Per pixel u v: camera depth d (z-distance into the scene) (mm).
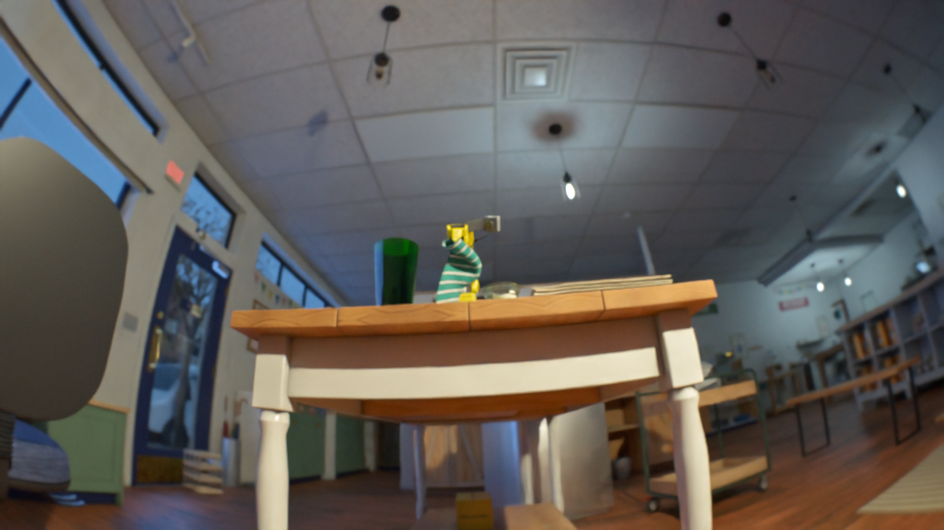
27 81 1165
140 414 2040
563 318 581
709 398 1687
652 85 2799
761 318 6775
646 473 1858
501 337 610
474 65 2660
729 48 2362
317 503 2564
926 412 1195
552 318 577
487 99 2969
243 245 3782
